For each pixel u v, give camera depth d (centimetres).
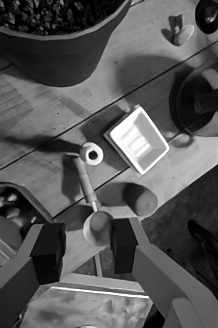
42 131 25.4
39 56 14.0
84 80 25.4
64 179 27.6
